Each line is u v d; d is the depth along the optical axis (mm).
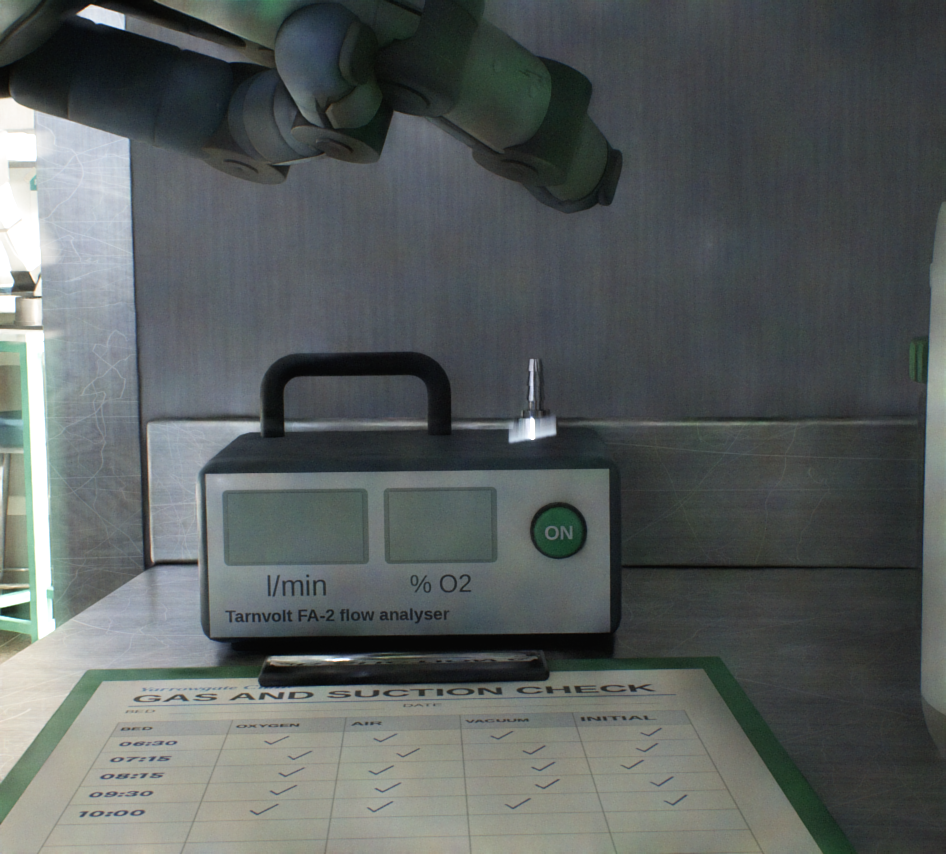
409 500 661
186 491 856
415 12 293
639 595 772
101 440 872
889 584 789
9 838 459
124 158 856
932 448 481
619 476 666
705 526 831
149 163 857
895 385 830
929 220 821
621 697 589
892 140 819
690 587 788
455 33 298
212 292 861
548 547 658
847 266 827
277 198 852
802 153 824
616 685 605
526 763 517
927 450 488
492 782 500
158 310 864
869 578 803
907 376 829
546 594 665
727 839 451
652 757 522
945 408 471
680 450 828
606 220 837
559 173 324
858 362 831
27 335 3785
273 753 531
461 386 852
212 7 287
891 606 743
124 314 864
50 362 871
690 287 836
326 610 666
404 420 843
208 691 604
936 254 480
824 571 821
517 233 842
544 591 665
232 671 635
